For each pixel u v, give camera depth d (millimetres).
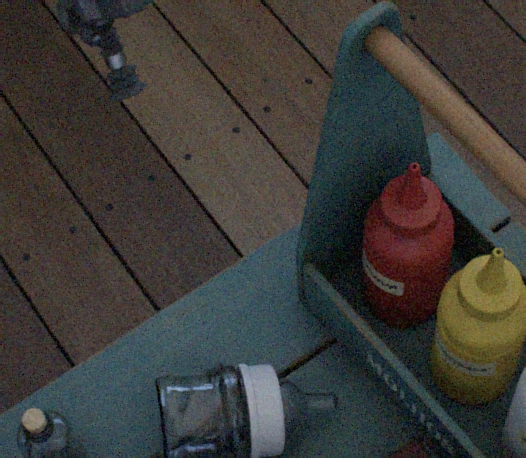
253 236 1868
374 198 939
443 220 885
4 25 2074
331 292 930
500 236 1014
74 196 1936
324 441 946
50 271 1862
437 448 925
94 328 1817
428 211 861
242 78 1996
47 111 1991
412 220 859
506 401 943
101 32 794
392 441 943
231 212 1888
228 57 2016
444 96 733
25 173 1941
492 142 717
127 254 1867
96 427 962
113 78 804
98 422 964
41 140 1967
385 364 911
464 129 725
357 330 919
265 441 898
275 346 984
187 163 1932
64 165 1944
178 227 1882
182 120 1967
